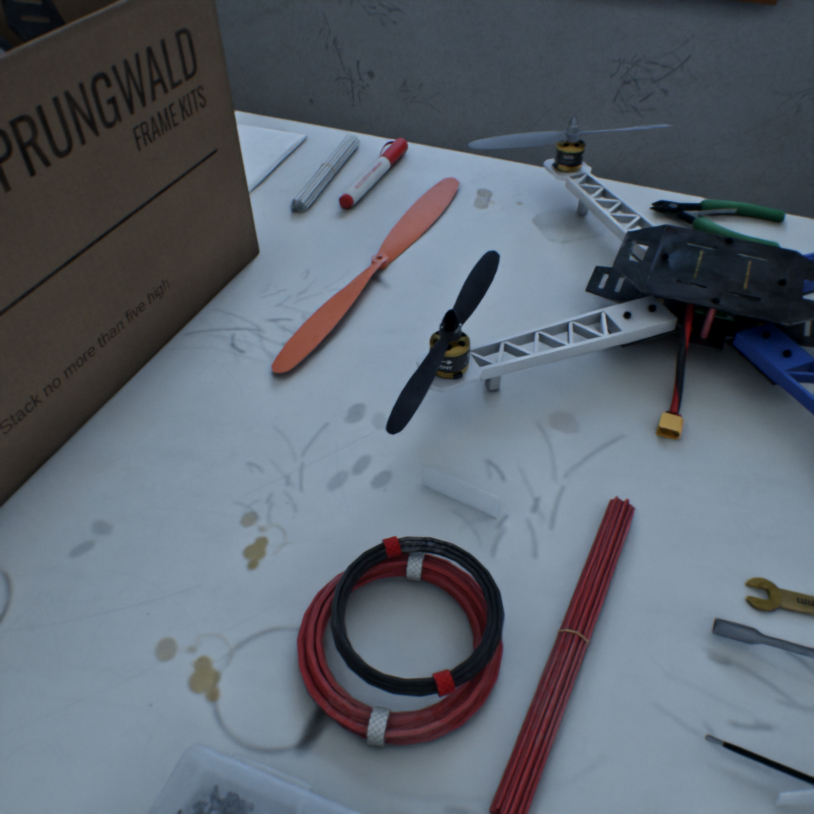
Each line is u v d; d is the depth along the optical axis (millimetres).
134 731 372
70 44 424
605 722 372
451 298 625
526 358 520
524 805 338
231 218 619
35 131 418
